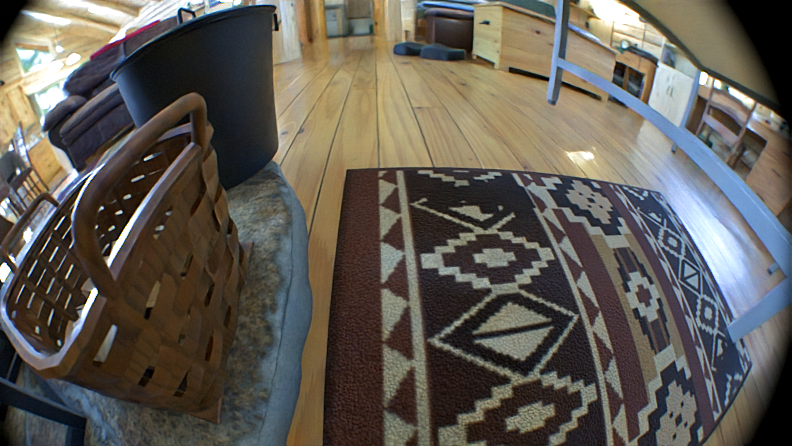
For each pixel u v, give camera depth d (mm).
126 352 66
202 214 145
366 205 357
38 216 663
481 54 1354
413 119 574
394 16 2209
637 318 203
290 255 262
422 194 369
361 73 971
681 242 275
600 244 292
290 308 228
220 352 158
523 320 234
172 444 113
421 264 289
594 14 1453
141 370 78
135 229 79
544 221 327
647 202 365
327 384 205
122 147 57
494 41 1116
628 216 333
